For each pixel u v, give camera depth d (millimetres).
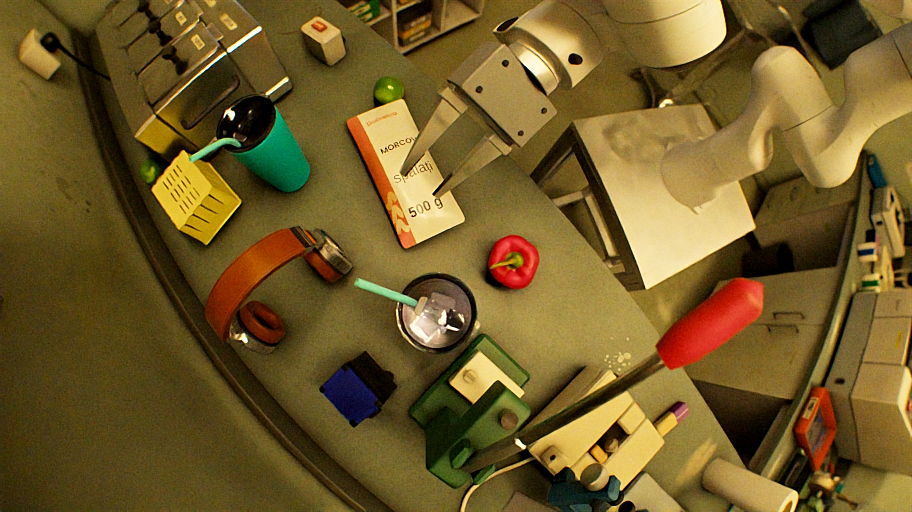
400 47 1314
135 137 261
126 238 319
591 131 608
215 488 231
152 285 336
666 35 174
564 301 557
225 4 287
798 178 1583
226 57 299
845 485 718
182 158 345
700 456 616
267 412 402
